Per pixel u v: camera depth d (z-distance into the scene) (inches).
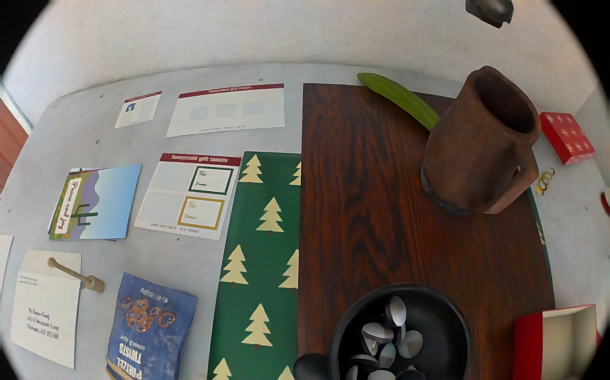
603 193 15.32
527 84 20.00
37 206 15.02
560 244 13.76
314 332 12.07
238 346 11.76
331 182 15.63
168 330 10.52
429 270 13.32
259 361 11.47
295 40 19.90
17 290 11.85
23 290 11.92
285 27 18.81
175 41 19.20
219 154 16.61
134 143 17.27
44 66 17.82
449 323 10.55
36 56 16.36
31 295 11.85
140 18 16.55
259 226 14.48
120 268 13.27
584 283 12.30
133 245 13.90
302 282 13.14
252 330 12.12
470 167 11.32
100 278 12.94
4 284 12.02
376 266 13.47
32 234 13.97
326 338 11.94
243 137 17.21
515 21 14.62
